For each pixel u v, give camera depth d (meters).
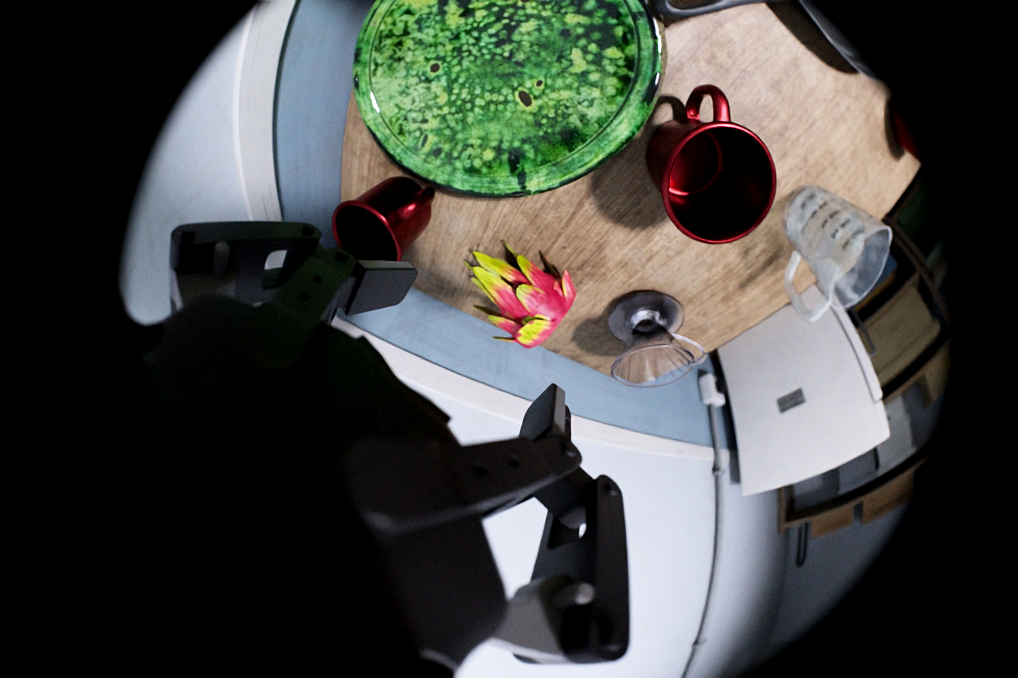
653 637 0.156
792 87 0.066
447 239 0.279
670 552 0.302
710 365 0.773
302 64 0.059
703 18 0.058
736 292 0.261
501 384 0.356
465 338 0.367
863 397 0.205
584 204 0.223
